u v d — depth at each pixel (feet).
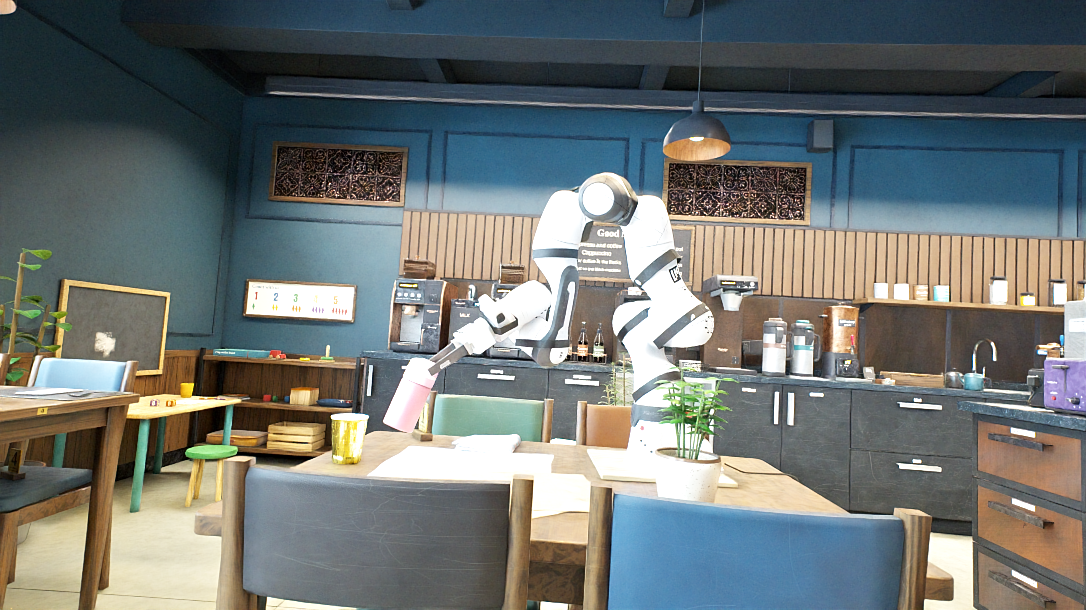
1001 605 6.933
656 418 4.186
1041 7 10.270
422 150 14.979
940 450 11.614
